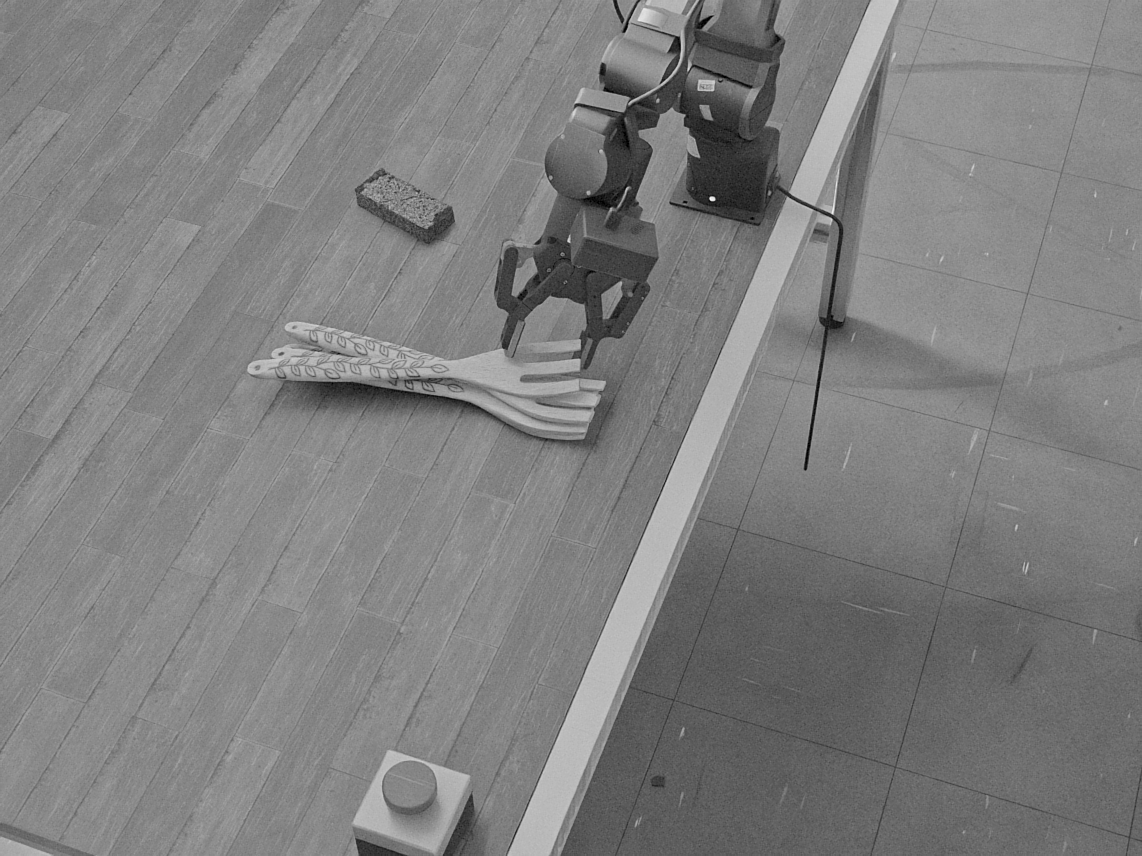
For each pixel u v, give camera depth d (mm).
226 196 1855
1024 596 2550
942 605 2541
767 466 2699
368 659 1504
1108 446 2721
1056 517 2637
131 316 1750
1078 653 2491
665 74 1527
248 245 1810
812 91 1956
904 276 2946
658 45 1536
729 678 2467
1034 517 2637
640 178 1583
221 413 1672
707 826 2328
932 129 3171
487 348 1722
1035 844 2310
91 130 1920
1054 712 2432
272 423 1665
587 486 1617
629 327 1739
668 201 1848
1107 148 3138
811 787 2363
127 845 1398
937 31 3341
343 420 1667
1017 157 3124
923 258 2971
